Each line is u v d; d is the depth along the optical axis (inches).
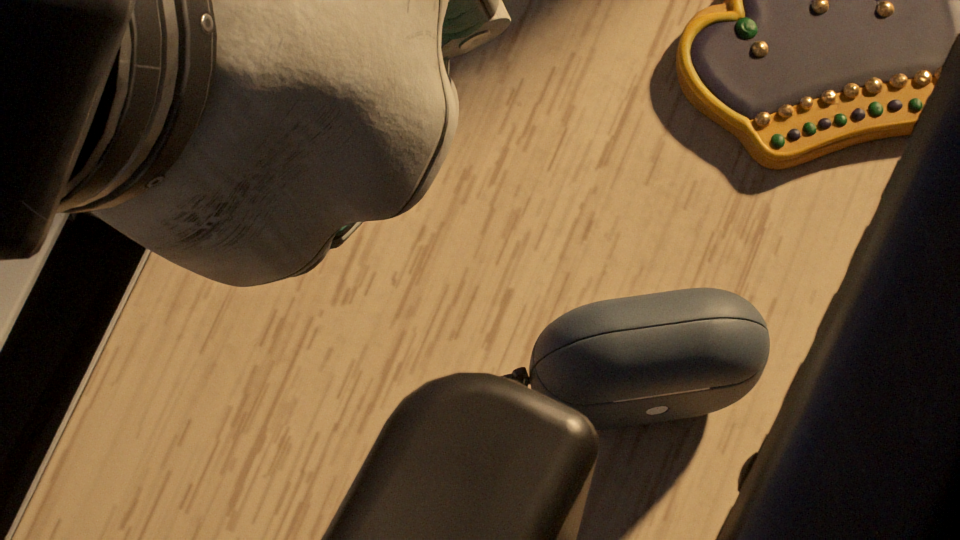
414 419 14.47
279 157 18.28
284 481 27.27
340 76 18.03
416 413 14.49
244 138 17.94
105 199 17.60
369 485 14.32
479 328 28.07
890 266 13.85
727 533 13.50
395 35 18.33
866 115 28.99
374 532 14.17
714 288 26.63
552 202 28.72
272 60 17.75
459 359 27.92
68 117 16.23
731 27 29.33
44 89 16.02
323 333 27.96
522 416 14.48
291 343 27.90
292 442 27.45
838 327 13.82
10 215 16.36
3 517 31.65
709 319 26.18
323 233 19.23
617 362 26.02
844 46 29.31
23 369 32.44
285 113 17.97
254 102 17.81
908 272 13.79
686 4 29.81
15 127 16.06
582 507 15.32
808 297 28.41
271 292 28.12
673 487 27.45
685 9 29.78
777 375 28.02
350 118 18.24
